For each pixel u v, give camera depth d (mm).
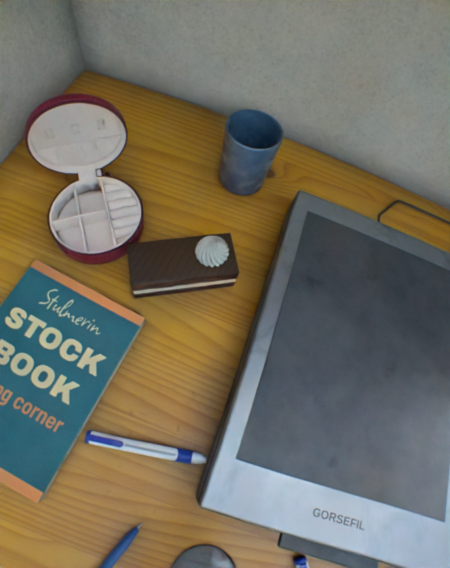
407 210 532
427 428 347
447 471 333
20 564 298
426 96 412
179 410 373
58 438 331
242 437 319
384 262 417
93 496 329
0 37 373
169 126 520
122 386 374
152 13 435
